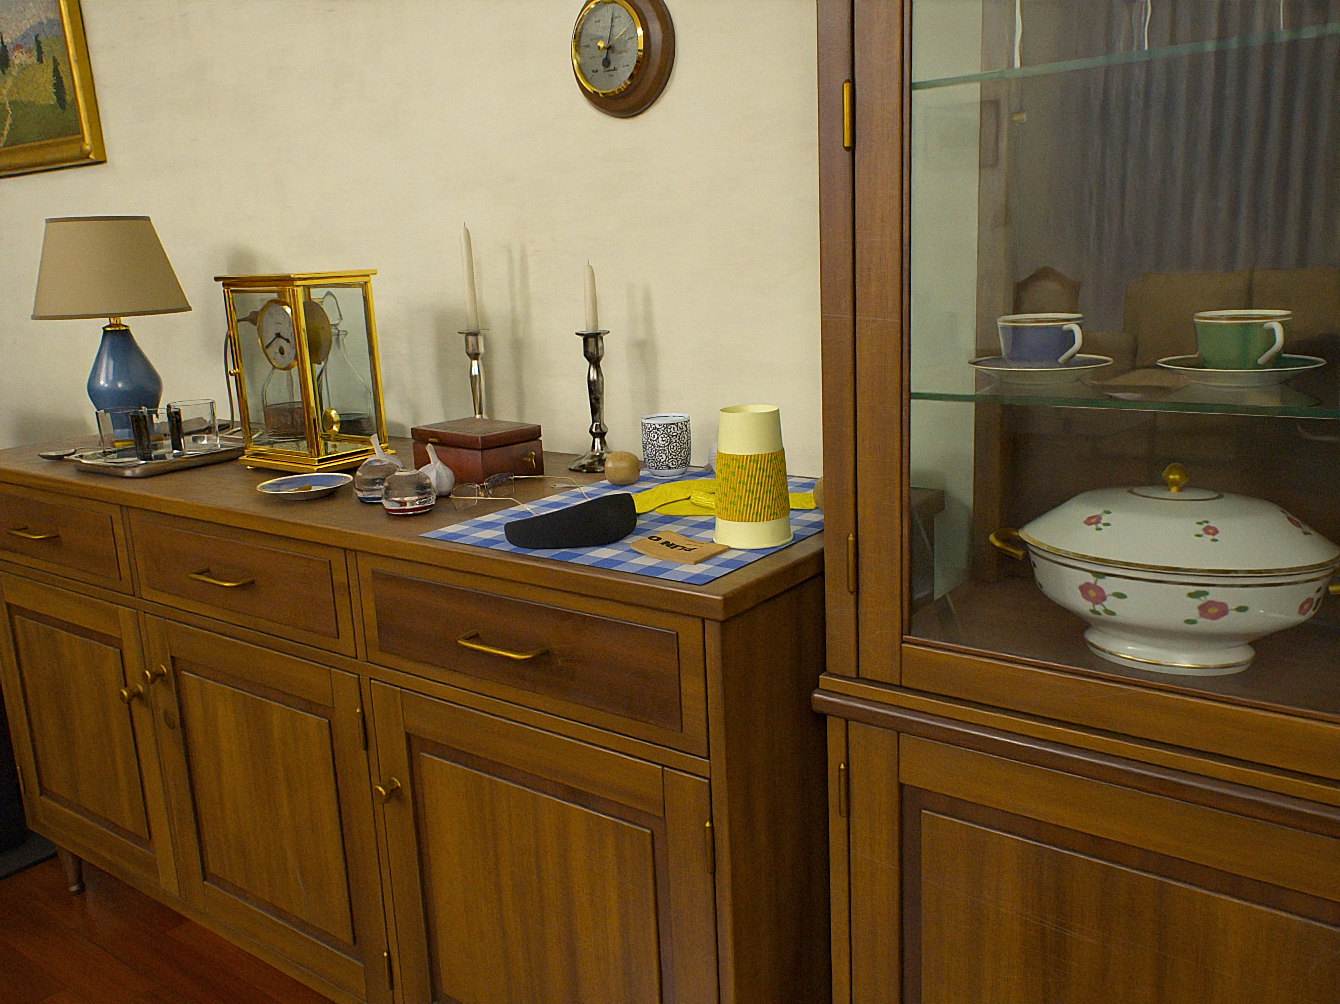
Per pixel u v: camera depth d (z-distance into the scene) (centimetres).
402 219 200.9
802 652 124.3
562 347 184.2
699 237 163.8
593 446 172.2
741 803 117.1
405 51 191.9
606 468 156.9
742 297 161.5
